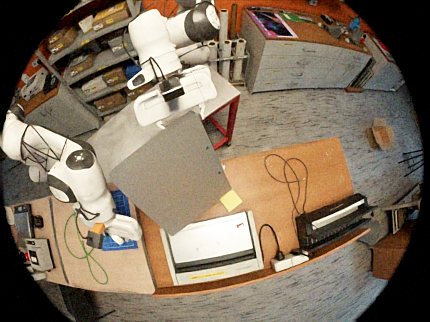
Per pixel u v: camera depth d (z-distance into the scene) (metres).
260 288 1.587
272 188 0.915
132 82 0.371
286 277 1.605
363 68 1.654
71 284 0.746
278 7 1.356
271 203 0.898
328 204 0.886
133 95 1.893
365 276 1.507
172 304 1.551
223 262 0.733
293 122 2.000
